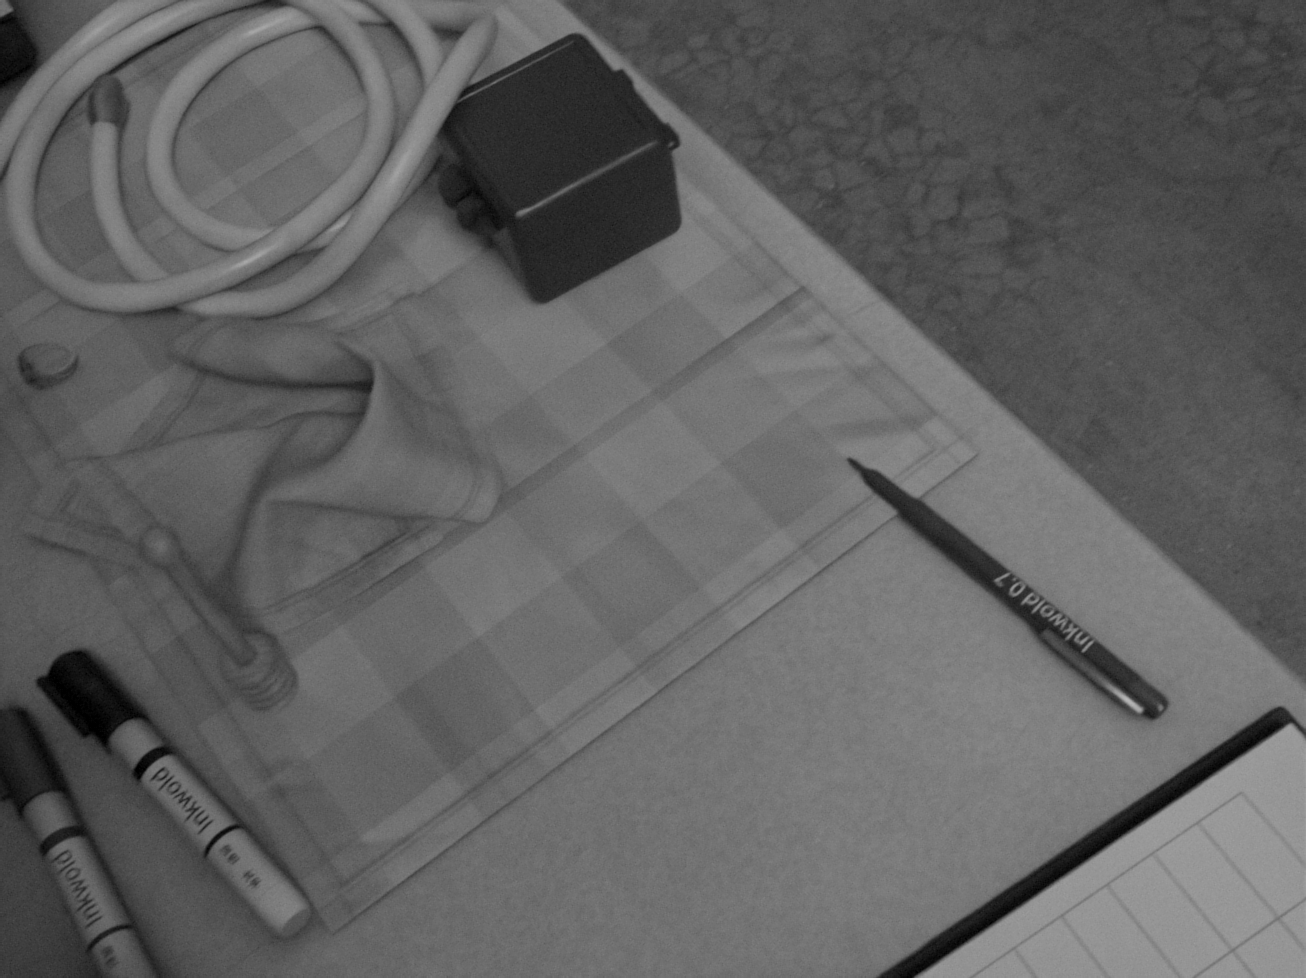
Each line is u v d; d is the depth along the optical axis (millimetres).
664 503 606
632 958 528
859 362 626
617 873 542
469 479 600
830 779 549
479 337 653
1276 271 1482
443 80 627
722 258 657
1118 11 1655
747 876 536
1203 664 552
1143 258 1507
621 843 547
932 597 576
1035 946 503
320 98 727
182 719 588
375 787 565
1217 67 1605
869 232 1559
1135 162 1561
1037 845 529
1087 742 544
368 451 575
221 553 612
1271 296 1470
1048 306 1494
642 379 634
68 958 550
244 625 596
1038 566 577
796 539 592
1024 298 1501
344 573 606
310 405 645
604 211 627
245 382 652
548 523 608
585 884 541
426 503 590
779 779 551
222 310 659
